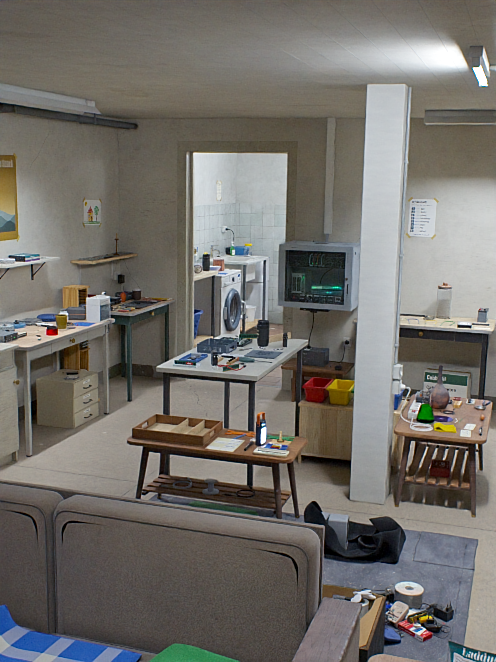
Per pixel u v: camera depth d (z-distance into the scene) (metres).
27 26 2.885
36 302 6.368
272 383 7.579
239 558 2.407
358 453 4.771
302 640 2.277
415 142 6.666
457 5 2.414
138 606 2.530
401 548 4.186
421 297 6.858
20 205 6.071
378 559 4.070
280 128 6.979
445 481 4.713
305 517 4.179
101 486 4.984
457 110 5.918
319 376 7.000
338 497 4.879
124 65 3.850
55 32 2.996
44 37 3.109
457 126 6.549
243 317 9.391
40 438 5.871
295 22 2.721
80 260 6.810
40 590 2.652
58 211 6.573
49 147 6.382
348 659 2.329
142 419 6.376
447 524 4.523
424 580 3.869
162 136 7.308
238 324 8.877
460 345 6.826
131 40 3.141
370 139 4.456
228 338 5.598
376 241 4.537
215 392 7.221
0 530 2.643
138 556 2.502
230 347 5.297
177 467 5.334
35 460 5.416
